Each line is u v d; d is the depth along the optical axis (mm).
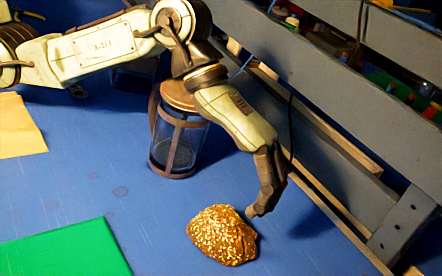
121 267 529
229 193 716
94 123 788
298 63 752
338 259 649
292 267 610
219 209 629
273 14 1691
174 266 557
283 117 926
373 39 714
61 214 582
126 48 541
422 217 602
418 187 582
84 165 680
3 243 514
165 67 1083
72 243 541
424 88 4389
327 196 895
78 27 579
